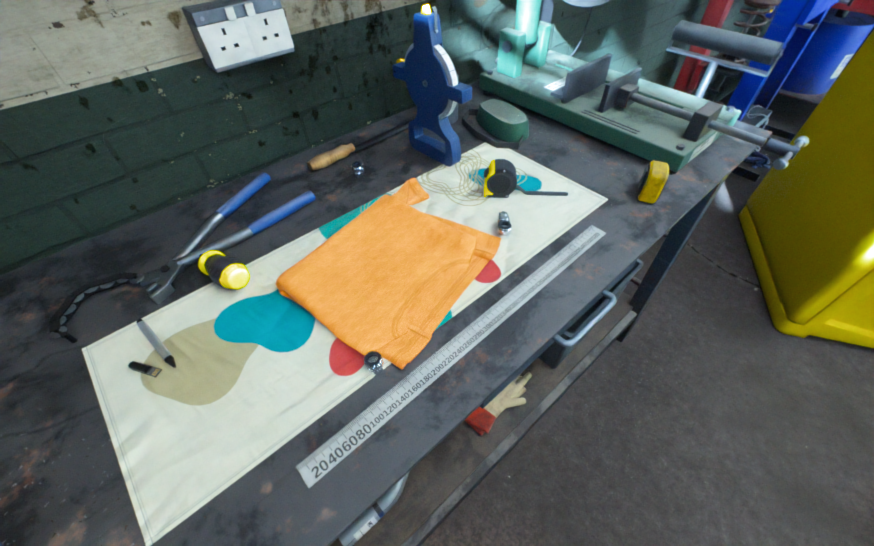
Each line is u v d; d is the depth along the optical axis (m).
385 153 0.867
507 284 0.609
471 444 1.111
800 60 2.523
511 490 1.228
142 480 0.427
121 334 0.554
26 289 0.614
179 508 0.408
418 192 0.764
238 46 0.653
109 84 0.604
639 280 1.766
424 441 0.452
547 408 1.198
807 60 2.497
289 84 0.785
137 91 0.631
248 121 0.771
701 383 1.459
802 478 1.240
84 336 0.554
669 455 1.291
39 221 0.639
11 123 0.557
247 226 0.677
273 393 0.492
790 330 1.563
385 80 0.928
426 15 0.651
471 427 1.143
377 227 0.682
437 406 0.480
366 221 0.684
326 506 0.409
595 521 1.169
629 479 1.244
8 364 0.526
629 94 0.848
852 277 1.315
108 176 0.668
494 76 1.016
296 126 0.843
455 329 0.554
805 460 1.276
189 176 0.755
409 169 0.824
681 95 0.929
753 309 1.682
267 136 0.813
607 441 1.323
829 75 2.514
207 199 0.764
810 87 2.575
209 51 0.629
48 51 0.543
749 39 1.191
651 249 1.933
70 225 0.670
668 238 1.176
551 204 0.738
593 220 0.708
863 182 1.320
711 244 1.951
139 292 0.607
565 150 0.866
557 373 1.254
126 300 0.597
